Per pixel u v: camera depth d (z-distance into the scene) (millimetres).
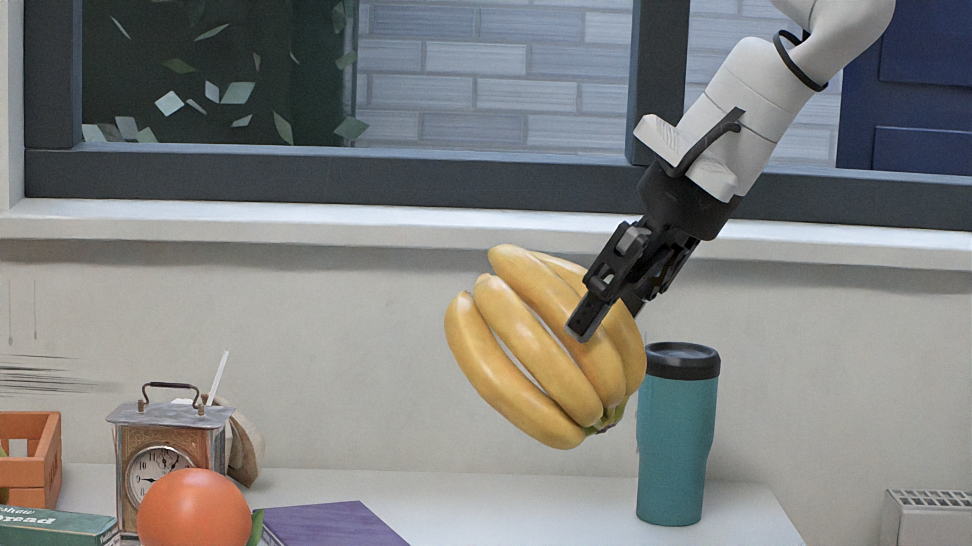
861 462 2135
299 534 1803
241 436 1950
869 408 2115
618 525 1942
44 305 2035
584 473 2124
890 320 2084
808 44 1401
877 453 2132
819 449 2128
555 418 1522
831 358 2095
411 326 2062
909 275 2069
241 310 2048
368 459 2107
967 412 2122
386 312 2056
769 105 1432
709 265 2056
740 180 1462
